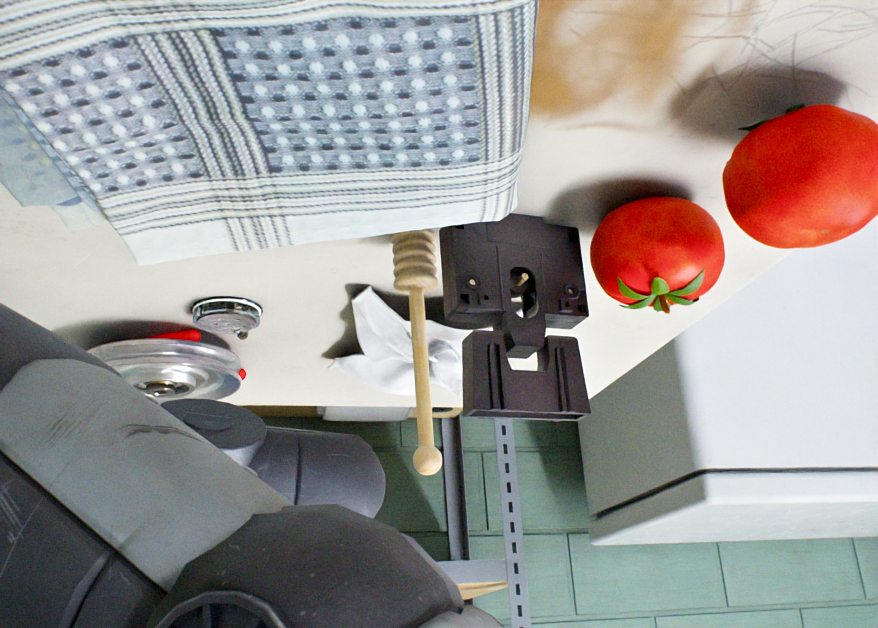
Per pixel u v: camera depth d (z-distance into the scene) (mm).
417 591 91
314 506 102
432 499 2112
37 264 417
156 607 90
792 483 1646
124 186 314
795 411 1711
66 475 99
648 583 2169
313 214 335
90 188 310
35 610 94
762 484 1629
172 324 497
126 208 323
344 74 267
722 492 1603
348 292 471
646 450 1817
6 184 313
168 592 90
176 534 94
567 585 2117
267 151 305
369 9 246
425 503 2104
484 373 367
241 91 276
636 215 376
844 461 1697
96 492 98
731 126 345
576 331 549
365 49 258
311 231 344
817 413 1722
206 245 348
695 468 1637
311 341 536
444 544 2080
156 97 278
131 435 104
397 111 281
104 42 252
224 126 292
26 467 100
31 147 301
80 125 279
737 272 479
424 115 284
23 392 107
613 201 396
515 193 346
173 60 263
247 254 422
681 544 2229
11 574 96
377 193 325
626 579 2159
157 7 240
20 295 448
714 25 289
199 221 336
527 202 391
